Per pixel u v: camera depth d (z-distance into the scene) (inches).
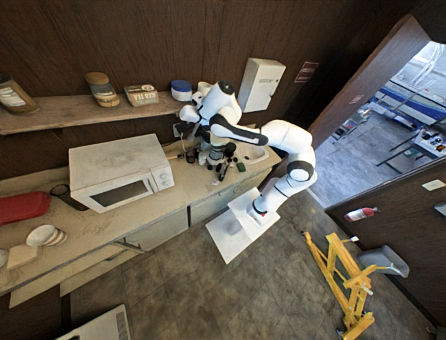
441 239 53.62
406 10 44.17
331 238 59.12
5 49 17.95
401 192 58.40
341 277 61.42
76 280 44.64
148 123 36.12
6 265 23.85
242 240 67.36
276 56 42.22
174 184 40.23
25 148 26.48
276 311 54.52
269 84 42.73
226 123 20.20
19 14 16.76
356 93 44.04
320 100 71.75
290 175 22.27
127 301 47.35
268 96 46.90
